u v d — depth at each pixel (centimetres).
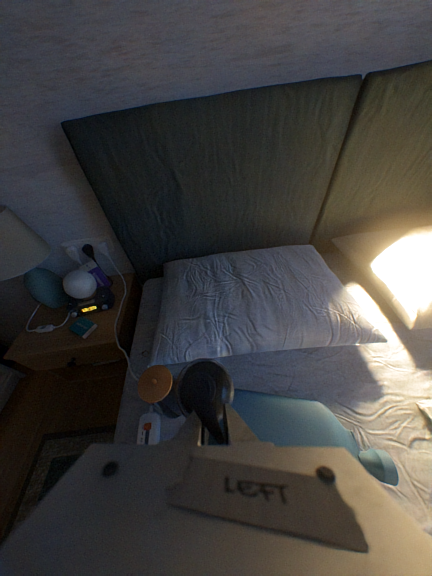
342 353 54.3
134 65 48.7
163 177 60.8
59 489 7.2
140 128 52.0
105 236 81.3
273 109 51.8
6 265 61.2
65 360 76.1
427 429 41.3
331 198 71.9
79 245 83.0
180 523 6.1
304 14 45.5
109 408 101.7
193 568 5.0
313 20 46.3
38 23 43.0
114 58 47.6
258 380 51.9
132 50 47.0
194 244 79.9
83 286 71.0
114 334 71.2
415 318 52.0
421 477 36.8
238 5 43.8
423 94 52.5
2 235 58.4
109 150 54.8
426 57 52.6
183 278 66.6
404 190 71.4
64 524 6.1
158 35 45.7
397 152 62.1
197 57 48.7
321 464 8.3
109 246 84.6
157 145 54.9
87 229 79.0
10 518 77.6
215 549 5.4
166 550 5.4
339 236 84.3
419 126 57.5
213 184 63.5
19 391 113.4
